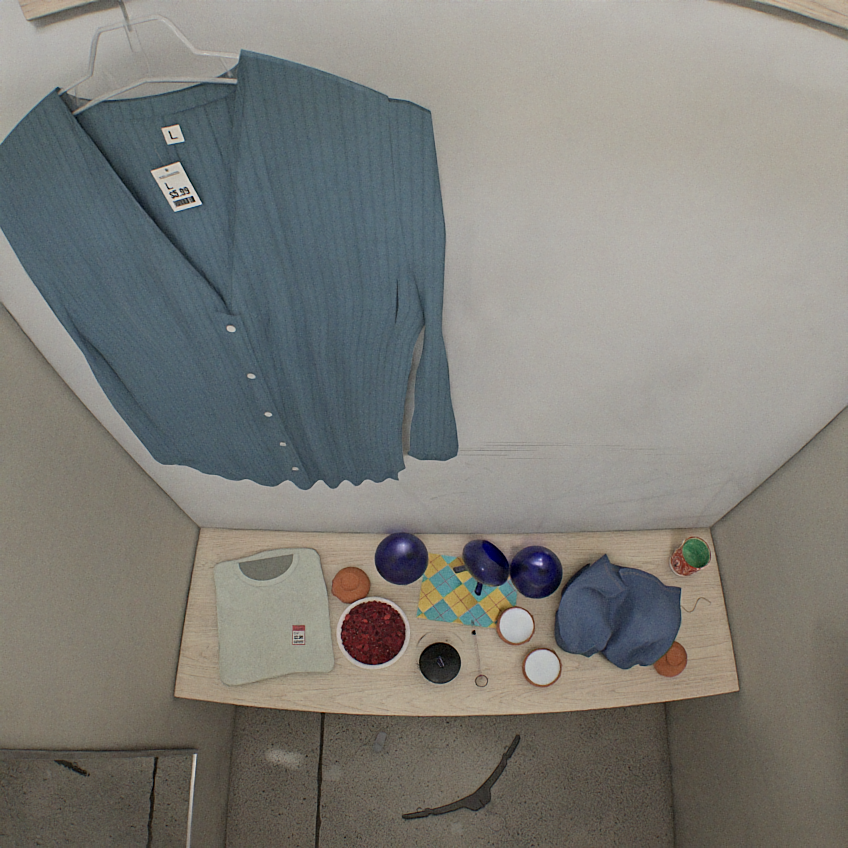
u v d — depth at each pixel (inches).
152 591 39.94
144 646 37.74
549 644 44.43
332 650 44.14
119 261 17.73
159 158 14.89
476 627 45.42
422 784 52.85
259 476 33.66
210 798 46.39
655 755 53.40
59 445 28.50
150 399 26.27
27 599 24.65
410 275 19.16
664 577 47.32
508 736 55.64
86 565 30.92
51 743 24.62
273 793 51.92
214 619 45.58
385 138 14.27
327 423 29.01
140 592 37.95
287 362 23.50
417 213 16.64
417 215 16.71
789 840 29.43
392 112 13.55
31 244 16.61
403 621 44.09
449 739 55.62
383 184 15.65
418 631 45.29
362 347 23.06
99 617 31.89
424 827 50.18
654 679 42.25
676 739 52.01
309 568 47.54
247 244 17.91
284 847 48.57
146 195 16.15
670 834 48.12
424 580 47.65
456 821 50.50
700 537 49.36
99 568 32.46
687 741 49.40
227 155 15.07
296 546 49.54
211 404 26.96
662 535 49.63
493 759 54.26
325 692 42.37
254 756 54.16
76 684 28.21
